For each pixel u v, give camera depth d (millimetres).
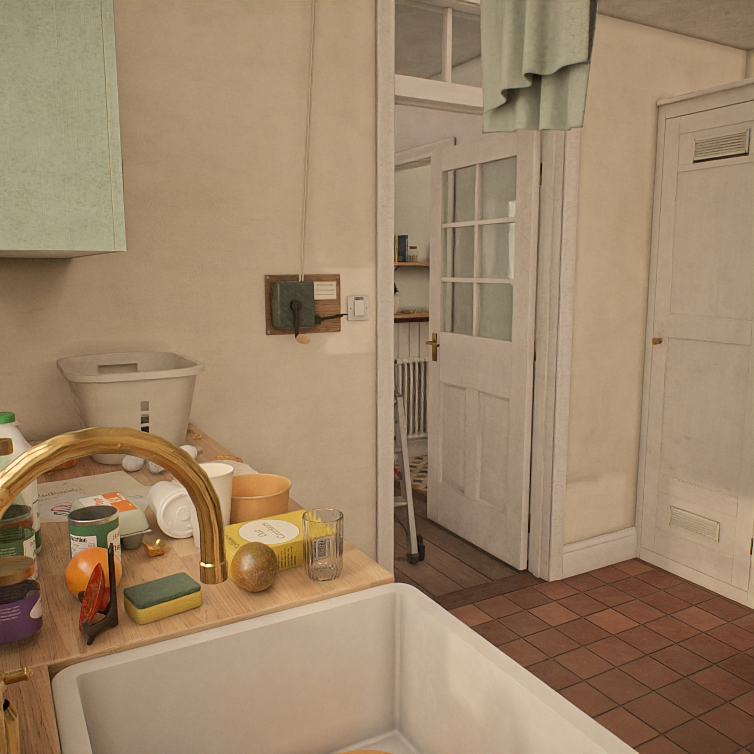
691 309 3003
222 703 962
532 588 3041
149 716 912
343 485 2523
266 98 2197
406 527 3303
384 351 2515
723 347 2885
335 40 2285
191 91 2082
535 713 818
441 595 2971
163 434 1768
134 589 997
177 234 2117
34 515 1178
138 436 584
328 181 2338
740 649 2547
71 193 1161
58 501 1463
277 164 2243
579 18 1297
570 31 1309
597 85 2871
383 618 1079
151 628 951
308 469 2444
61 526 1327
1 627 877
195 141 2107
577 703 2231
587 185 2916
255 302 2268
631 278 3120
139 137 2028
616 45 2894
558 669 2421
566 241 2884
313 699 1034
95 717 877
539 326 3024
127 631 943
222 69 2118
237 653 964
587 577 3143
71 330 2006
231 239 2201
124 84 1989
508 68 1433
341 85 2316
